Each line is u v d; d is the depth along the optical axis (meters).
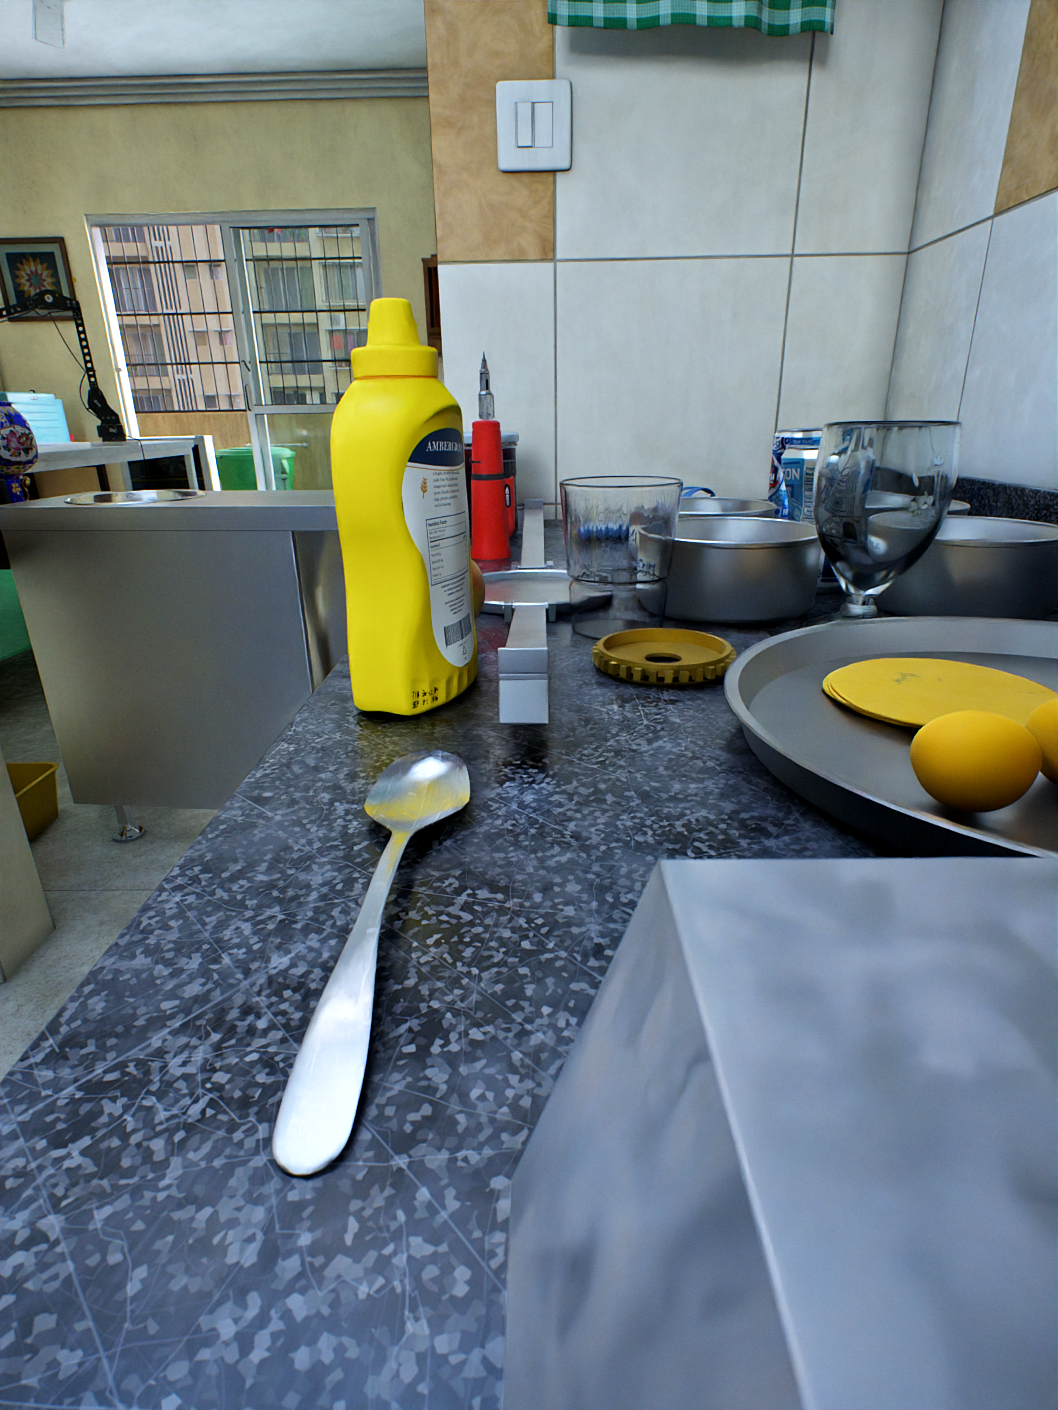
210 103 4.495
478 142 0.935
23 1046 1.276
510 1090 0.174
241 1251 0.142
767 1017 0.078
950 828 0.235
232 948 0.222
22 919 1.470
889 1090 0.070
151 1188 0.154
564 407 1.044
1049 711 0.293
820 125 0.924
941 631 0.463
